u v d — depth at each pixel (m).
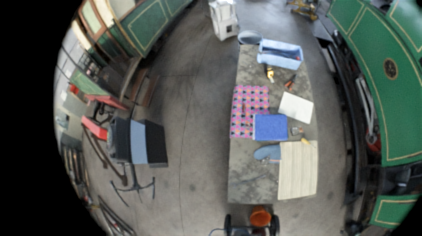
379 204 0.408
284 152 0.859
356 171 1.494
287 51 1.248
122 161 0.663
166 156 1.490
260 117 0.941
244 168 0.813
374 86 1.048
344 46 2.050
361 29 1.093
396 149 0.546
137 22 1.094
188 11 3.406
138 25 1.144
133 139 0.920
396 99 0.658
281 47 1.216
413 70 0.336
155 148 1.293
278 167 0.817
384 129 0.823
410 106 0.424
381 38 0.752
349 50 1.896
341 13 1.442
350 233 0.558
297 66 1.130
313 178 0.762
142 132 1.125
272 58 1.108
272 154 0.852
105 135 0.853
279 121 0.930
